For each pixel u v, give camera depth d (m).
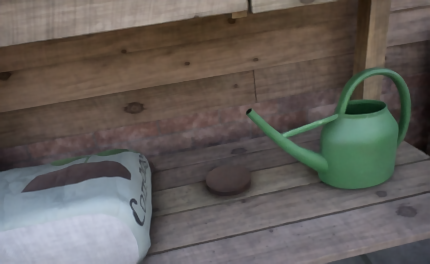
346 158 0.769
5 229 0.568
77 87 0.995
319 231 0.693
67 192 0.628
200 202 0.836
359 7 0.985
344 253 0.637
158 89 1.048
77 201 0.592
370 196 0.775
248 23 1.002
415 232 0.658
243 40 1.028
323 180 0.838
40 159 1.065
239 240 0.699
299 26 1.042
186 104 1.081
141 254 0.652
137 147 1.109
